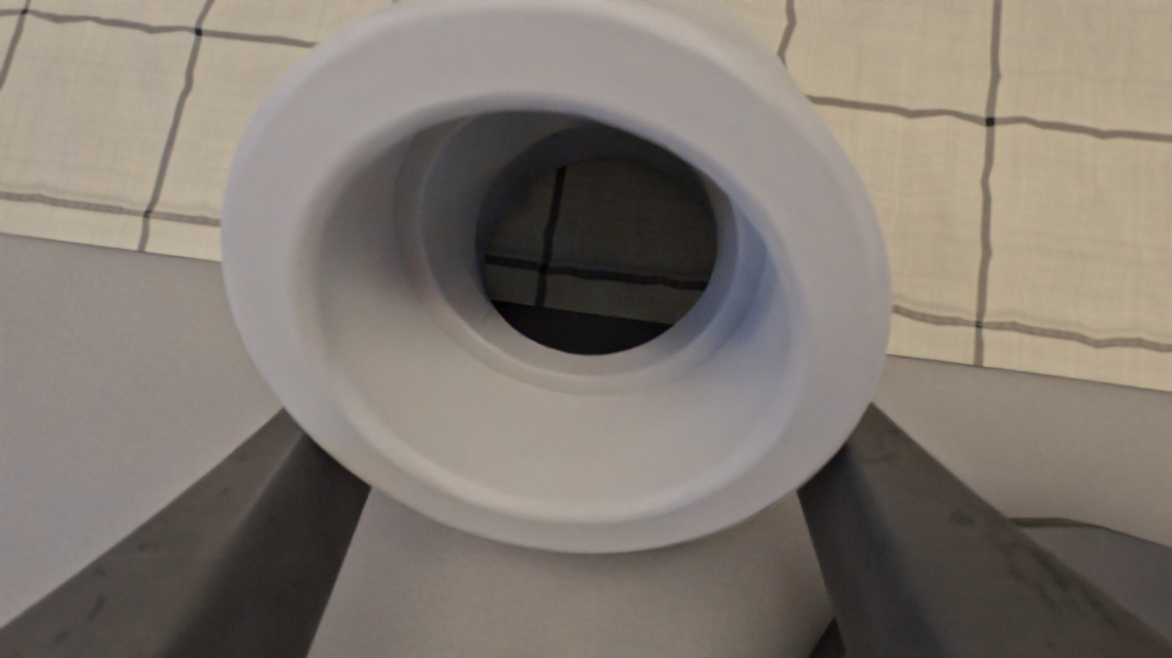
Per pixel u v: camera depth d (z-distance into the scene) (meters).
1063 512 0.126
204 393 0.139
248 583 0.065
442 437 0.085
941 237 0.136
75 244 0.146
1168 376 0.129
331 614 0.130
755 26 0.146
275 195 0.059
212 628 0.060
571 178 0.142
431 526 0.132
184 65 0.151
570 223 0.140
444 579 0.130
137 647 0.054
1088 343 0.131
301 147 0.056
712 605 0.126
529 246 0.140
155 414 0.138
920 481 0.067
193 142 0.148
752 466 0.073
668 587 0.127
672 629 0.126
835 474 0.076
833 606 0.078
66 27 0.155
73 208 0.146
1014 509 0.127
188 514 0.067
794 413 0.068
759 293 0.085
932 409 0.131
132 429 0.138
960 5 0.144
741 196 0.054
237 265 0.064
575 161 0.139
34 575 0.134
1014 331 0.132
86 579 0.060
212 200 0.145
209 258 0.143
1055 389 0.130
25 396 0.140
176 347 0.141
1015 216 0.136
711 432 0.081
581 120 0.114
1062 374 0.130
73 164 0.148
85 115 0.150
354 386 0.076
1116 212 0.135
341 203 0.063
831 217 0.054
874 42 0.144
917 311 0.133
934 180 0.138
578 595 0.128
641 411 0.095
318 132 0.055
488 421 0.092
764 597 0.126
